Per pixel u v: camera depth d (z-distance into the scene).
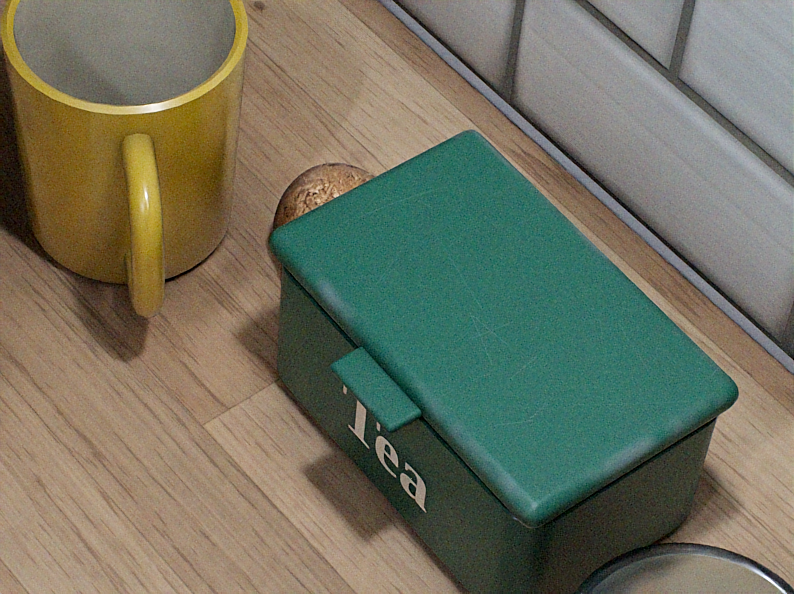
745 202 0.812
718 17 0.775
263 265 0.847
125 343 0.821
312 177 0.831
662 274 0.858
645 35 0.811
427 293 0.747
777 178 0.793
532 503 0.700
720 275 0.845
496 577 0.739
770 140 0.784
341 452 0.798
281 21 0.926
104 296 0.833
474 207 0.772
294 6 0.932
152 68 0.849
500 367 0.731
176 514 0.777
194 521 0.776
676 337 0.743
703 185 0.827
